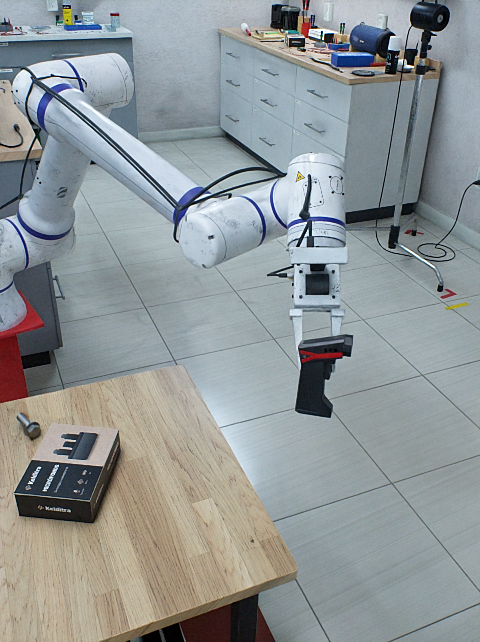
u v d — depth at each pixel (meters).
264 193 1.144
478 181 3.427
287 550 1.113
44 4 4.415
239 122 4.938
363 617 1.666
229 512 1.182
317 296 1.050
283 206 1.107
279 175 1.138
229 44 4.837
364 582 1.755
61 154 1.558
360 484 2.065
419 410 2.390
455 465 2.148
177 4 4.750
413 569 1.795
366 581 1.758
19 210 1.775
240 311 2.968
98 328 2.815
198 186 1.135
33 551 1.099
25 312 1.902
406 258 3.490
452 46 3.497
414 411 2.384
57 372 2.535
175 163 4.770
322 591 1.728
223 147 5.141
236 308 2.991
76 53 4.240
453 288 3.210
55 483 1.153
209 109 5.250
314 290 1.042
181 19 4.814
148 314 2.928
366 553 1.837
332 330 1.049
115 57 1.438
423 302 3.081
